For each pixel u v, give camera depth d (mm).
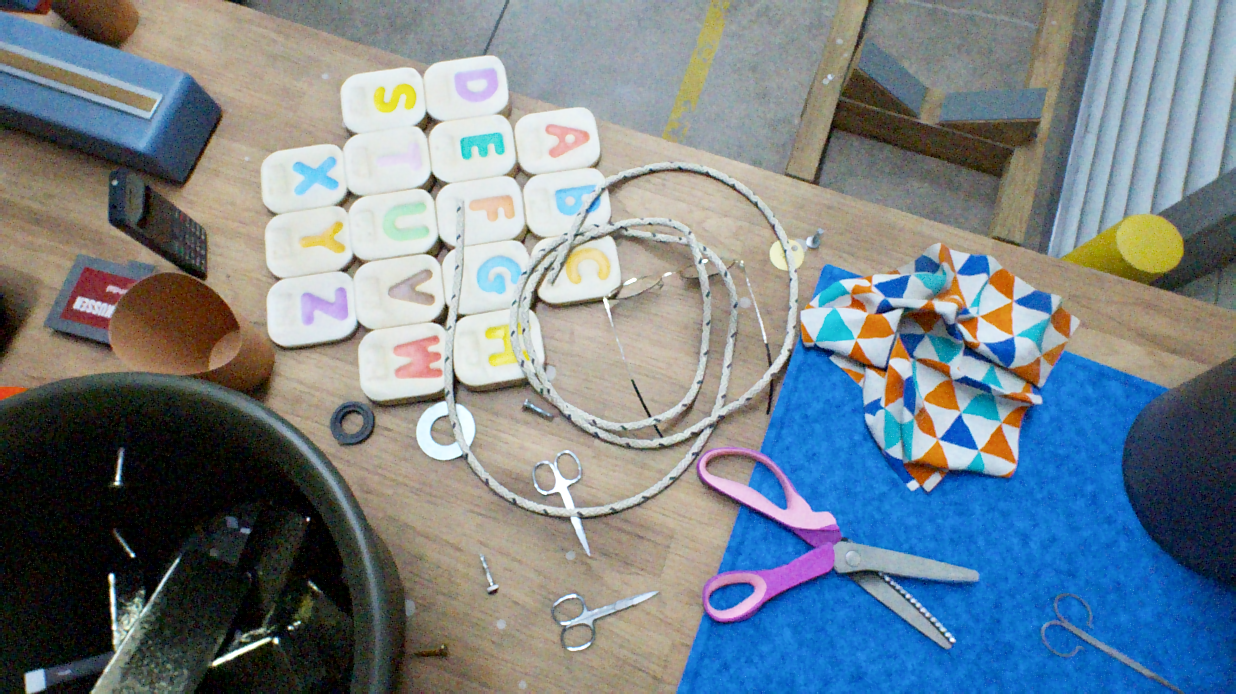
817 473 652
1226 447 526
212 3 780
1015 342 669
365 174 710
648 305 696
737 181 722
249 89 754
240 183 728
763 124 1733
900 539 638
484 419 668
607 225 700
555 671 615
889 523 641
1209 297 1161
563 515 638
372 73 739
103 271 688
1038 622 621
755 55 1781
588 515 639
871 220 718
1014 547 637
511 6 1815
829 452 657
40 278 702
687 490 652
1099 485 650
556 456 657
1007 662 613
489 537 642
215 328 669
